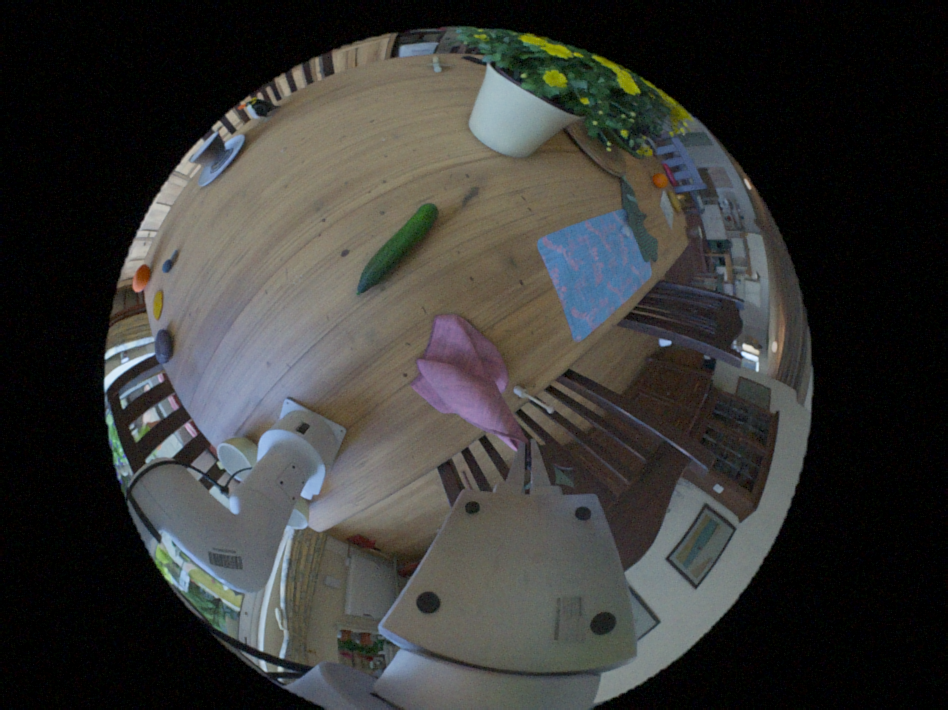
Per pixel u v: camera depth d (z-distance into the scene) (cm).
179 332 13.3
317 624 47.7
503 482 158.9
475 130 17.7
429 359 29.4
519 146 18.7
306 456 22.1
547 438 34.1
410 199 22.1
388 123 14.6
